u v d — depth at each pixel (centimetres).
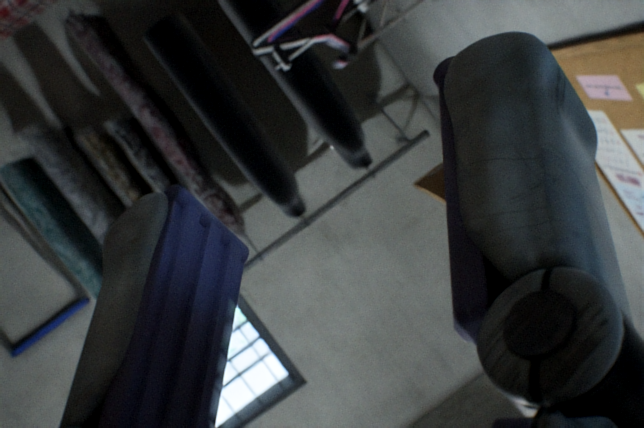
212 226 12.6
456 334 390.1
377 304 387.3
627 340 7.4
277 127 378.5
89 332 11.5
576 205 8.5
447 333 389.8
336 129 314.3
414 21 288.9
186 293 11.7
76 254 314.8
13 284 379.4
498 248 8.3
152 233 11.9
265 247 382.9
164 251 11.7
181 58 307.3
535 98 9.4
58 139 325.4
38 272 379.4
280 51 256.6
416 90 376.8
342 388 389.9
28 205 314.7
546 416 7.2
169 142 324.9
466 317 8.2
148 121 322.3
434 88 335.4
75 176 316.1
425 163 382.7
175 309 11.4
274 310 385.5
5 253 378.1
